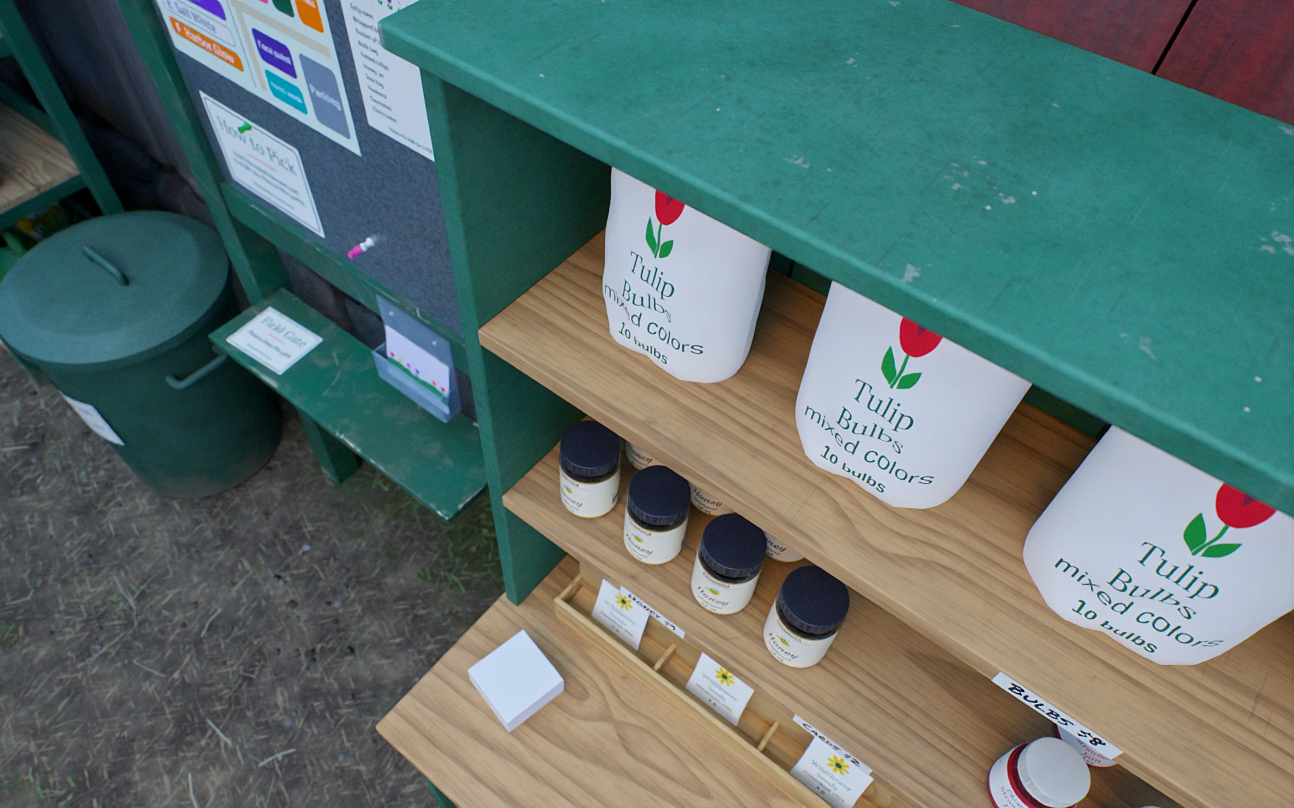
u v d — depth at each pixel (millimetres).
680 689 1149
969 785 808
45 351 1754
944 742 832
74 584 2101
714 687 1110
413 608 2091
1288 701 579
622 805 1068
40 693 1939
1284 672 592
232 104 1316
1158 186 463
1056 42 552
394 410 1581
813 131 483
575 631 1204
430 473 1499
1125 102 512
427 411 1582
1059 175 466
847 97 505
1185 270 422
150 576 2120
